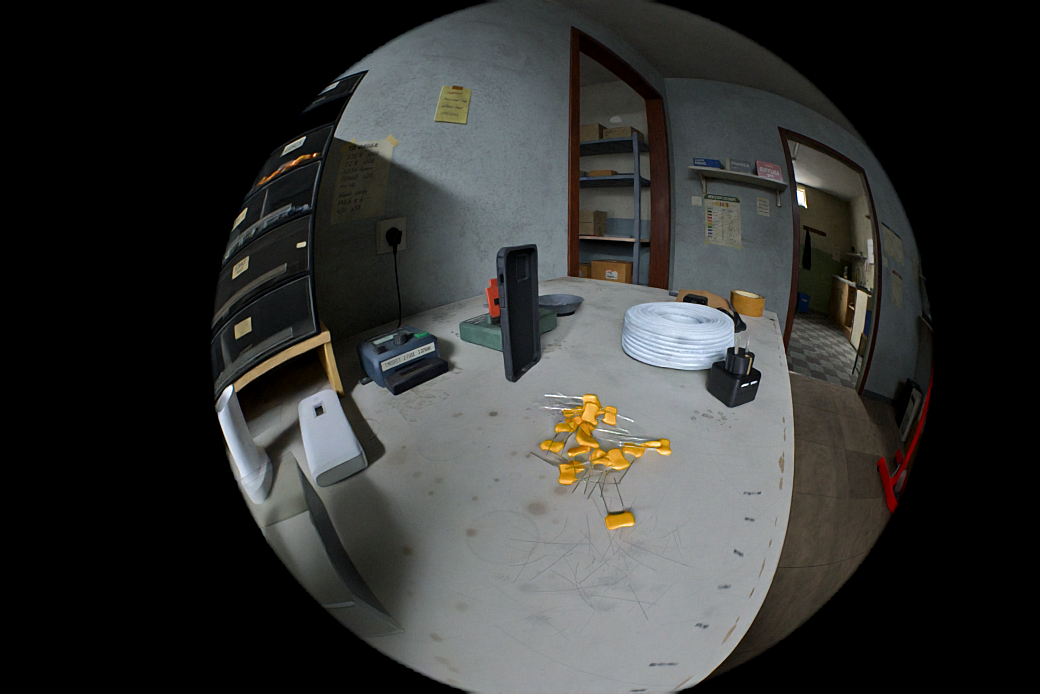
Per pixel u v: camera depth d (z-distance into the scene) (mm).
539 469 223
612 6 368
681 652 61
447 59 380
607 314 629
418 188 569
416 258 634
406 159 502
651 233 2111
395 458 215
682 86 1547
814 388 1725
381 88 291
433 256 675
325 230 397
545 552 150
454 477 206
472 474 212
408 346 347
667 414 293
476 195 723
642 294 829
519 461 231
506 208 827
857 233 2685
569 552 150
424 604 92
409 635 58
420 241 629
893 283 960
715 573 119
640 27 683
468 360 411
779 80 642
